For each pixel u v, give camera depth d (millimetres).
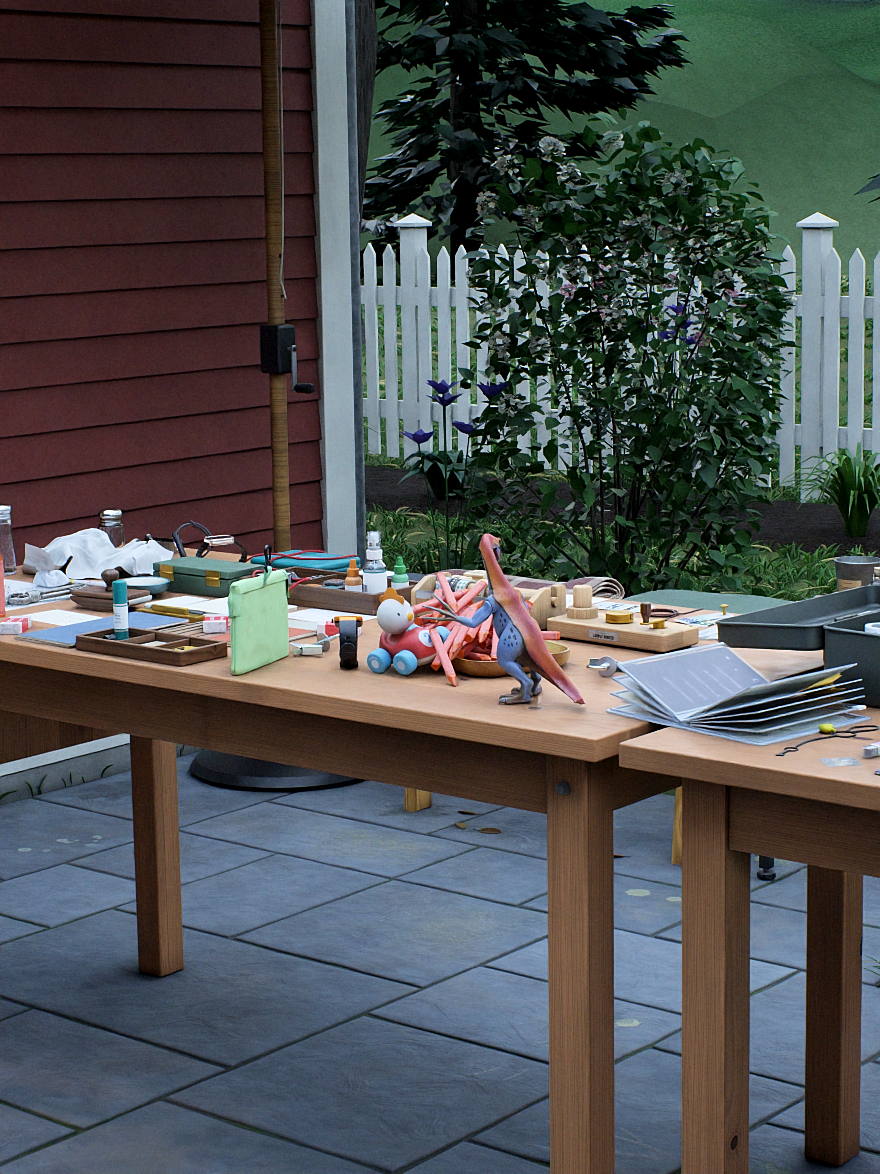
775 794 2634
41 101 5303
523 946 4347
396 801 5349
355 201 6148
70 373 5444
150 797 4145
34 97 5288
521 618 2887
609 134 5930
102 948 4360
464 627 3073
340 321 6107
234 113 5778
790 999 4035
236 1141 3478
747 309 5694
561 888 2832
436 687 2993
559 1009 2860
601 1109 2876
